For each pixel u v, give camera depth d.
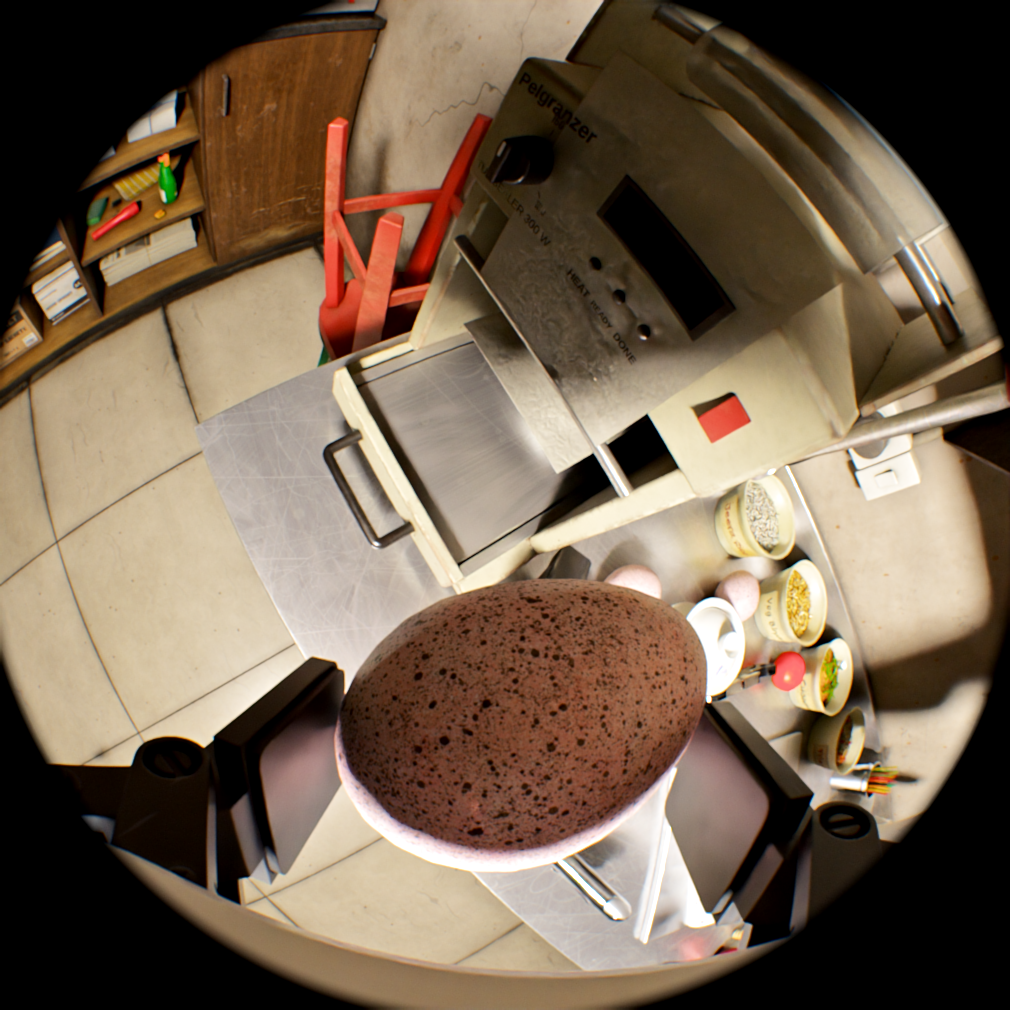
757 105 0.130
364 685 0.073
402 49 0.671
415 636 0.075
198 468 1.118
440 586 0.432
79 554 0.908
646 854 0.426
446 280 0.346
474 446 0.432
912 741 0.483
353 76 0.778
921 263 0.124
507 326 0.370
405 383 0.423
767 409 0.178
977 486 0.323
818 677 0.515
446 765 0.059
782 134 0.132
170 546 1.038
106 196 0.811
